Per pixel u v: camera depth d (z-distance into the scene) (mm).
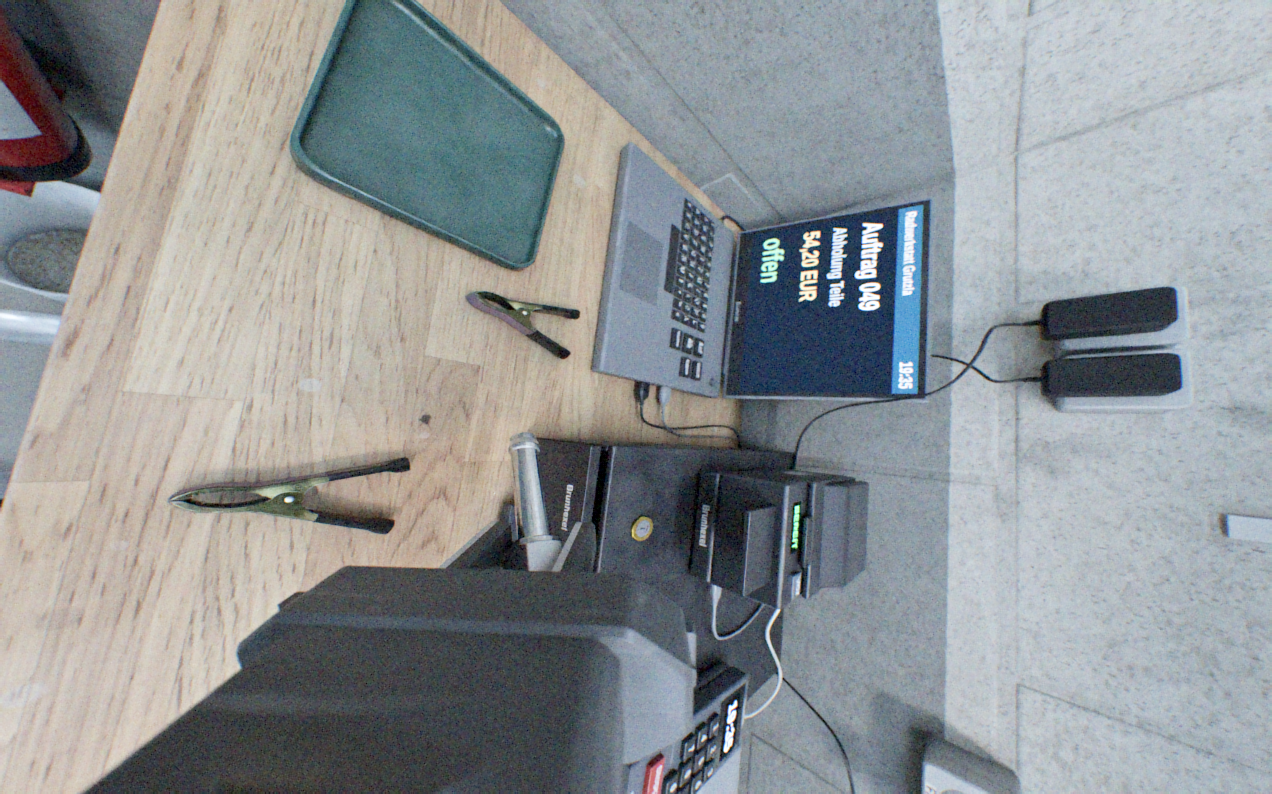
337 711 69
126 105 454
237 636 197
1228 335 313
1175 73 330
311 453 218
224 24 192
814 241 490
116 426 169
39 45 382
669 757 250
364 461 237
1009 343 406
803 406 543
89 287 164
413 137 252
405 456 254
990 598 382
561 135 328
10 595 151
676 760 256
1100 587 336
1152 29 299
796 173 485
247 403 199
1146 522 325
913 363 420
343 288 229
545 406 334
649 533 277
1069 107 368
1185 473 316
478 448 290
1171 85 340
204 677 189
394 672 77
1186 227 337
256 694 73
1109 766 317
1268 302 303
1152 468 328
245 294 198
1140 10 287
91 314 164
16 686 152
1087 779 324
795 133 423
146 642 176
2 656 150
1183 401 294
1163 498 322
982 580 388
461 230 276
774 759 492
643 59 353
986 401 409
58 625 159
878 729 425
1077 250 381
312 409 218
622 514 260
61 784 160
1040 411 380
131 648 173
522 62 316
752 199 543
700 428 515
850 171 474
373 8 236
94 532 165
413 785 56
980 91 359
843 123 405
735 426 587
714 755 292
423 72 257
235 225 196
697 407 510
